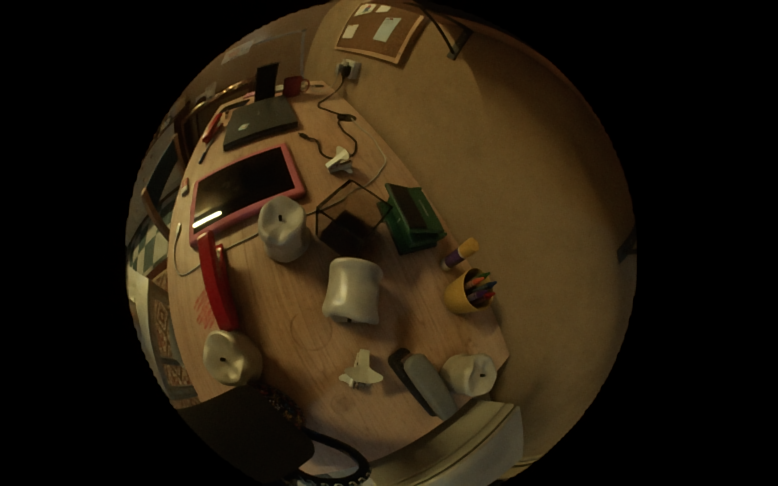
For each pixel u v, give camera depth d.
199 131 0.734
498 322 0.360
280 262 0.268
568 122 0.092
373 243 0.330
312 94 0.550
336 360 0.235
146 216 0.497
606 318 0.092
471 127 0.271
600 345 0.089
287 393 0.190
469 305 0.261
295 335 0.233
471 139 0.285
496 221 0.309
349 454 0.102
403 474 0.150
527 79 0.105
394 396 0.232
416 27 0.156
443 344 0.289
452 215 0.404
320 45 0.571
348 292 0.213
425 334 0.289
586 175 0.111
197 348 0.155
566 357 0.181
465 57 0.169
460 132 0.297
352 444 0.174
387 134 0.489
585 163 0.102
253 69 0.607
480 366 0.219
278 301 0.244
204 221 0.226
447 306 0.315
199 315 0.181
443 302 0.322
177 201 0.221
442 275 0.345
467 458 0.139
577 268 0.171
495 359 0.302
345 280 0.220
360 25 0.251
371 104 0.488
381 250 0.329
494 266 0.342
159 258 0.592
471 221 0.363
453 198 0.385
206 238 0.179
